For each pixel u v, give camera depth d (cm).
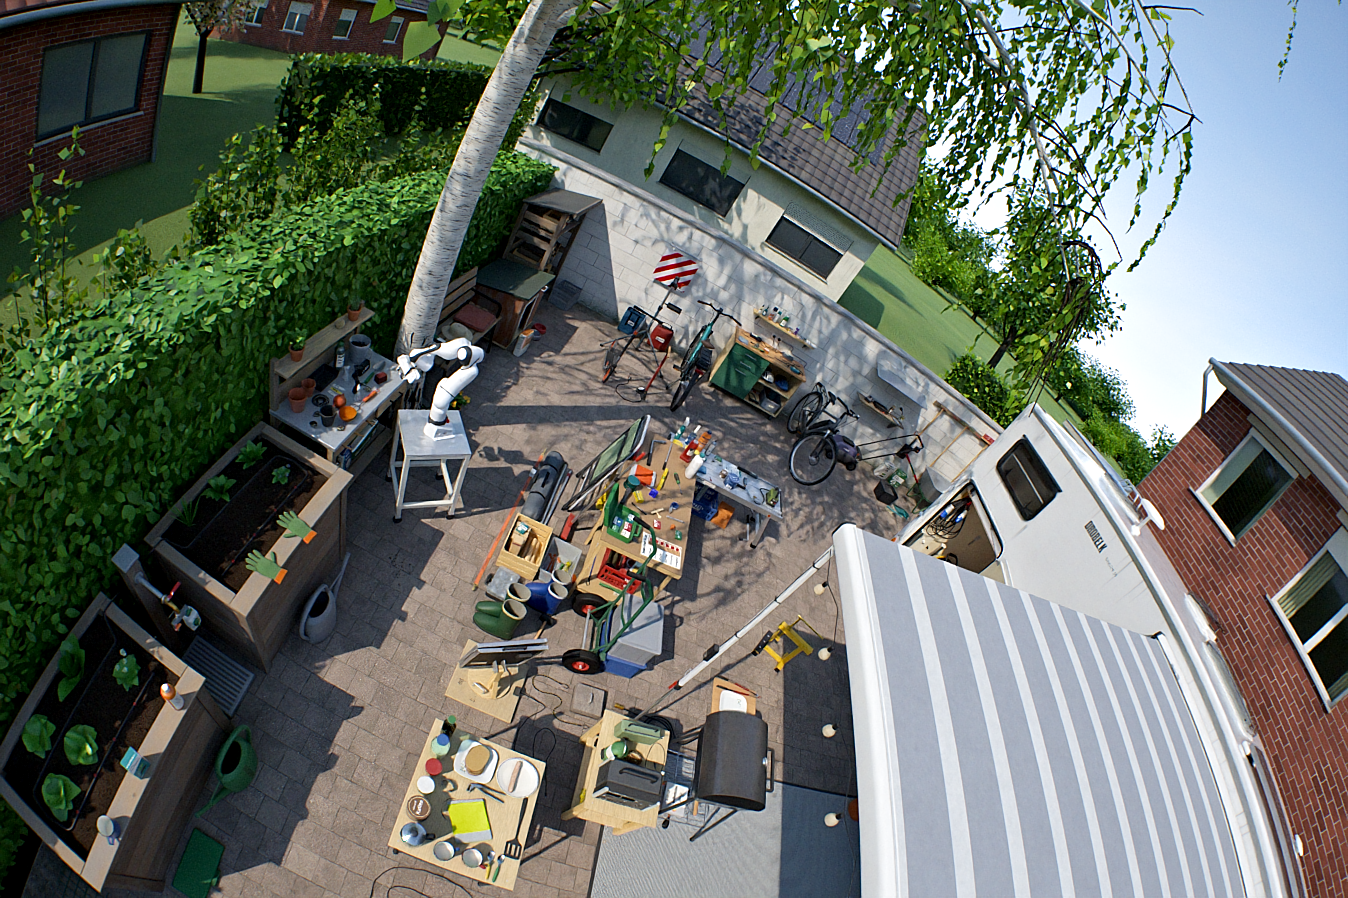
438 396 299.9
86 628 119.6
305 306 261.8
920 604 167.8
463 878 209.9
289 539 216.5
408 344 344.4
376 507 345.4
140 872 92.7
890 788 109.2
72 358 109.5
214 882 129.3
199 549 185.8
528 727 297.0
